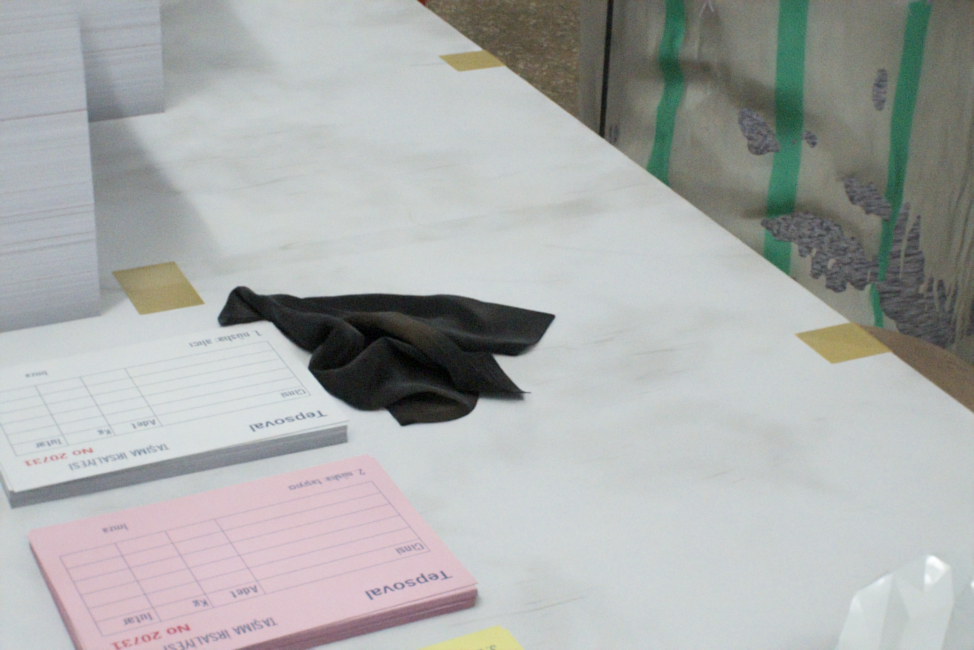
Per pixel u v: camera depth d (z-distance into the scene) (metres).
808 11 2.859
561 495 1.144
